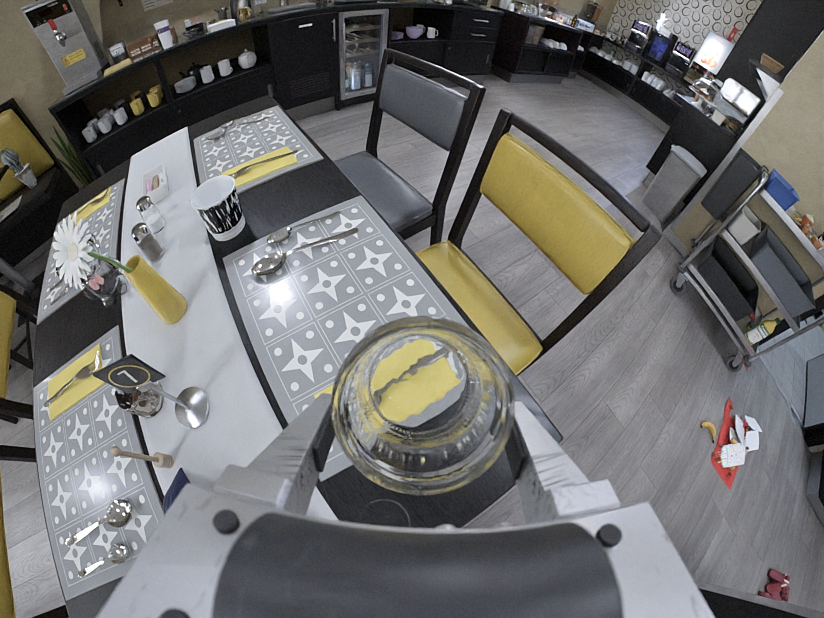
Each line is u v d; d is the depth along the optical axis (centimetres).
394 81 83.5
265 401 35.9
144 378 23.6
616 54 342.1
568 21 250.7
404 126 205.0
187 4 108.0
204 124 70.0
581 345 129.0
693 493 92.8
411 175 174.3
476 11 183.5
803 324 165.2
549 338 75.6
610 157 227.4
